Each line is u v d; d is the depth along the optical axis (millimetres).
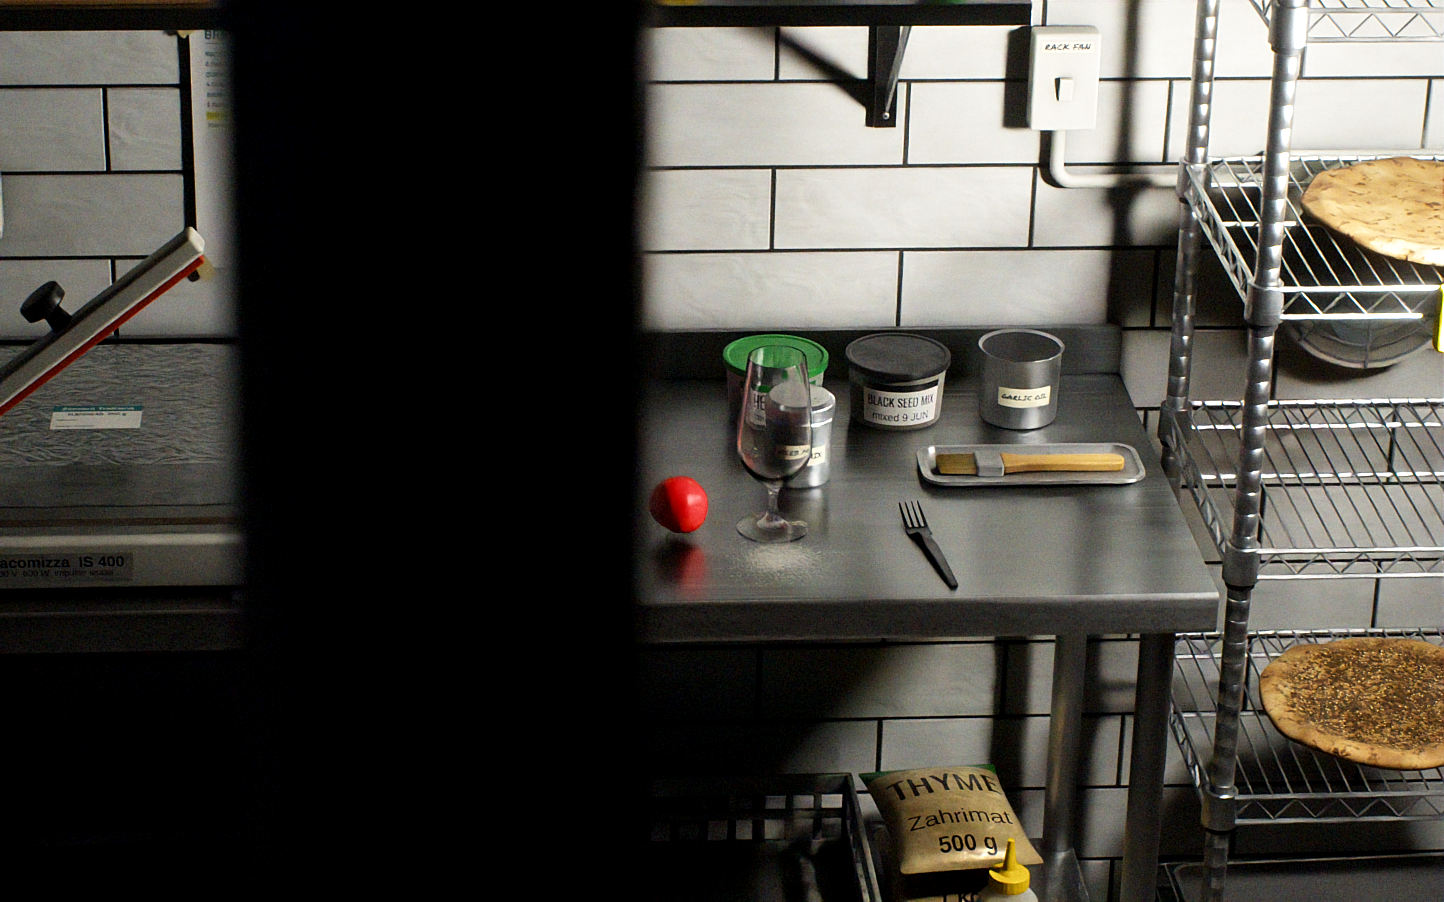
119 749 4526
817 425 4058
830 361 4361
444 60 313
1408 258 3906
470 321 323
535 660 340
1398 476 4164
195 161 4215
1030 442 4211
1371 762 4148
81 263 4264
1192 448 4464
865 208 4306
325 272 323
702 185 4280
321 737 343
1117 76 4261
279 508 337
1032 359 4294
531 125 318
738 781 4478
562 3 315
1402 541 4537
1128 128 4289
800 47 4219
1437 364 4442
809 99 4246
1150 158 4306
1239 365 4423
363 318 324
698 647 4530
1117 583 3888
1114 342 4378
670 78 4223
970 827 4364
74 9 3876
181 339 4290
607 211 327
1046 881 4500
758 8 3929
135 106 4191
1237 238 4355
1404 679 4330
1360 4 4247
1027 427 4238
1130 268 4362
